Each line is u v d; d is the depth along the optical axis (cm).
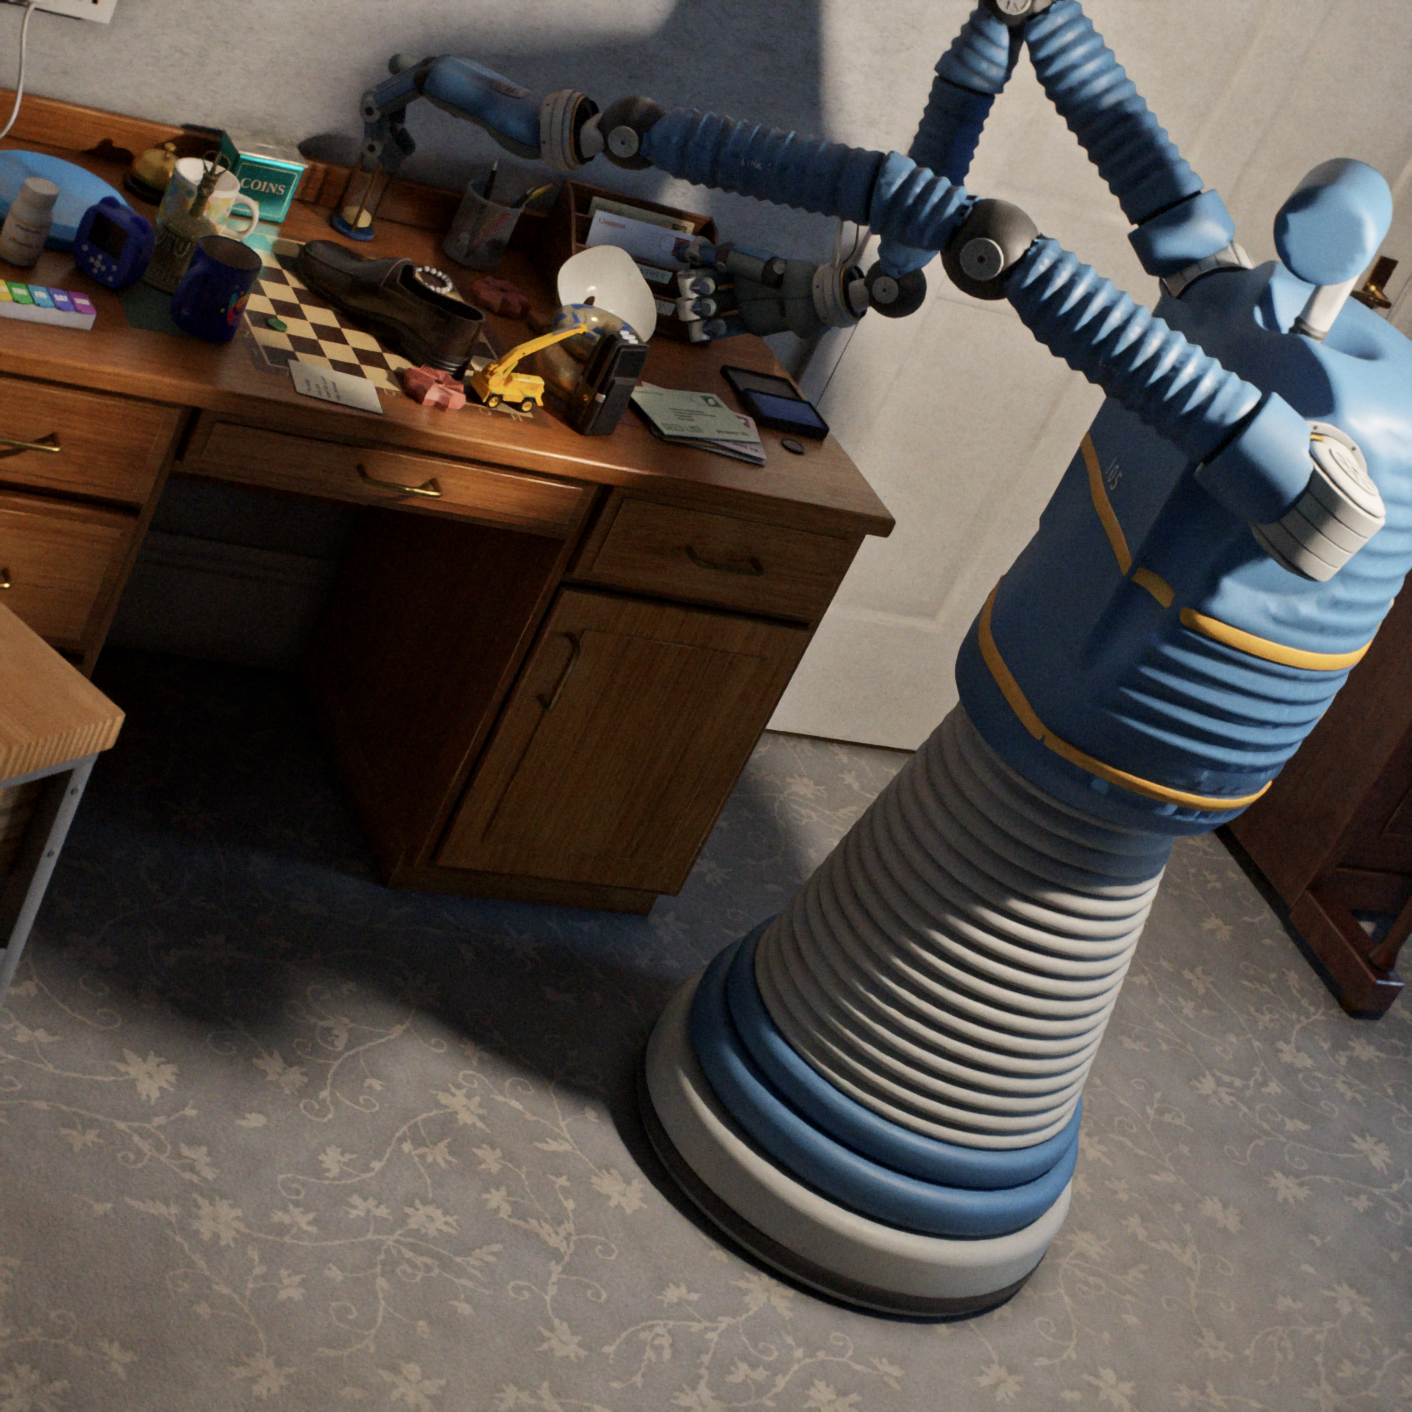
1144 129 365.7
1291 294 347.3
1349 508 313.5
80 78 376.1
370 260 373.8
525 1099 382.7
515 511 370.0
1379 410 325.8
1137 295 464.1
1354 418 323.6
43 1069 347.1
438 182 405.6
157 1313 321.9
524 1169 370.6
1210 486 318.6
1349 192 325.8
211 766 414.8
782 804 474.2
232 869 396.8
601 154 412.5
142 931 377.3
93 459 342.6
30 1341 309.9
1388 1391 408.7
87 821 391.6
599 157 412.7
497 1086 382.4
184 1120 350.7
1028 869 357.7
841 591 479.7
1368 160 465.2
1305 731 349.7
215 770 414.4
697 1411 346.4
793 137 321.9
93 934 372.4
